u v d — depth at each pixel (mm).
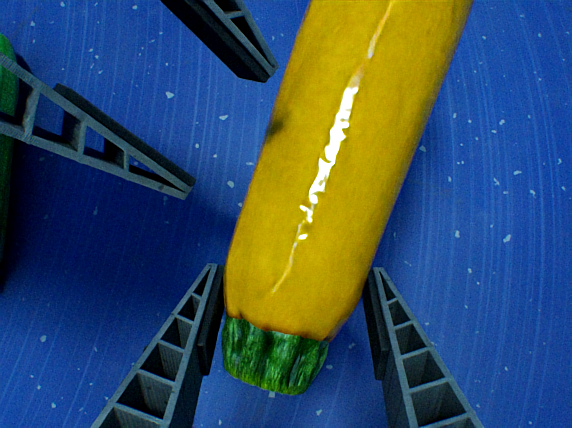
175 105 303
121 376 259
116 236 281
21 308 272
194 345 101
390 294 121
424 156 285
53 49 321
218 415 252
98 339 266
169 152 294
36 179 294
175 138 296
